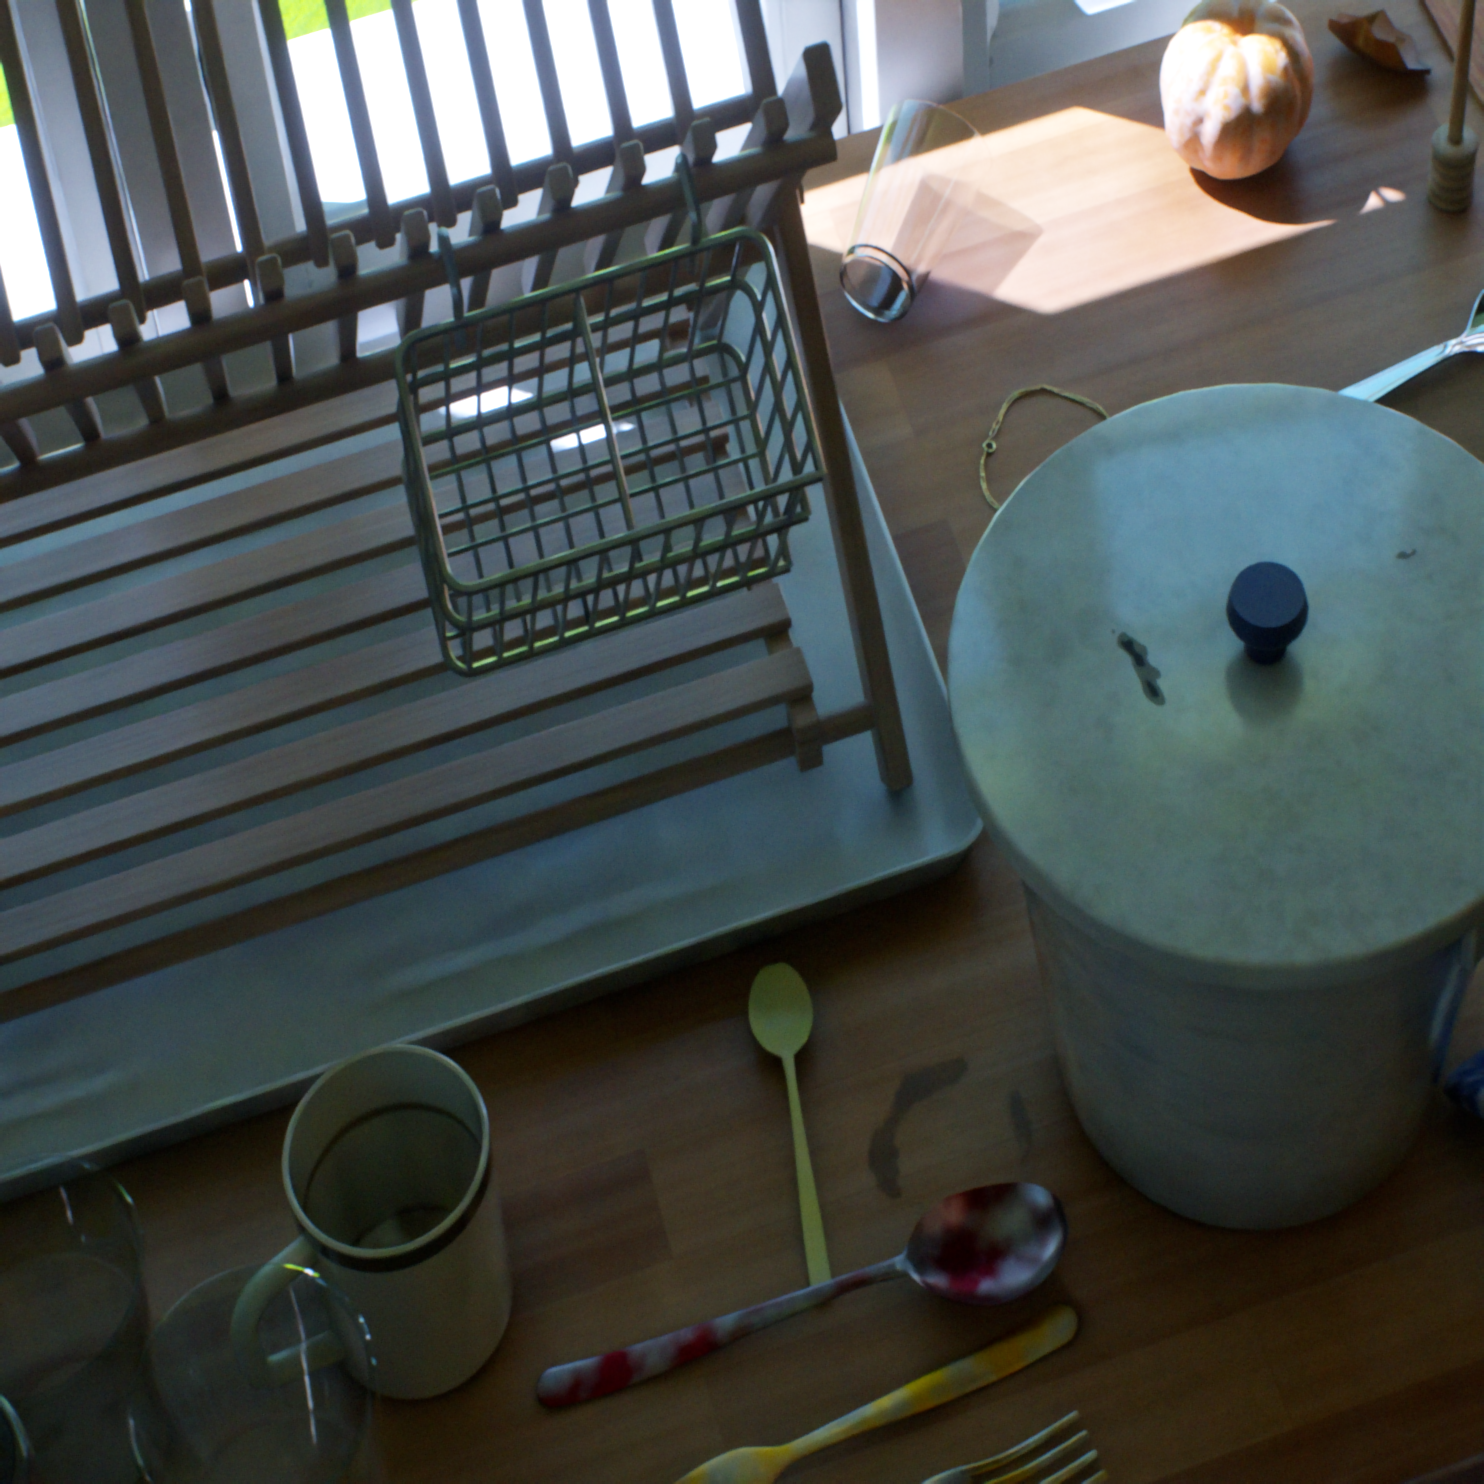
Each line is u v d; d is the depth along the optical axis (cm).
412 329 119.7
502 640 113.5
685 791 127.9
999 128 151.2
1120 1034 111.7
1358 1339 115.5
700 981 126.4
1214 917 103.9
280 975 127.9
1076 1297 117.4
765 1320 116.9
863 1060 123.7
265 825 125.9
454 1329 115.1
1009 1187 118.7
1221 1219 117.6
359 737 127.9
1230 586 111.0
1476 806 105.4
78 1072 126.2
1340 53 152.0
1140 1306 117.0
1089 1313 117.0
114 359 104.8
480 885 129.4
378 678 129.5
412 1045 115.7
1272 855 105.0
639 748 126.8
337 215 159.5
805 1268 119.0
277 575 133.0
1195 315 143.6
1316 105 150.2
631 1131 122.9
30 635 132.3
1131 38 165.8
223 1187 123.1
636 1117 123.2
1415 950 103.3
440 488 141.4
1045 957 114.3
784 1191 120.9
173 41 143.2
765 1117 122.7
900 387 142.7
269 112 153.5
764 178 107.6
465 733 128.0
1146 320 143.7
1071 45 165.0
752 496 106.9
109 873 131.4
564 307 121.8
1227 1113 112.1
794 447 112.0
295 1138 114.5
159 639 138.0
